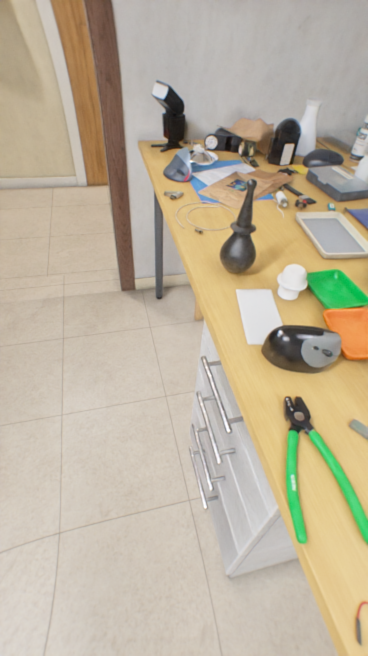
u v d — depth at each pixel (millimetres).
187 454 1212
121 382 1407
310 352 531
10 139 2351
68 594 937
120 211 1494
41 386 1372
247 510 666
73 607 923
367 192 1020
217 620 919
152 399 1360
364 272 767
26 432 1233
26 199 2458
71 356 1487
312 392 530
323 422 494
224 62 1211
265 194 1011
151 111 1257
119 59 1139
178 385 1414
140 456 1197
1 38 2068
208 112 1305
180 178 1039
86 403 1330
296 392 528
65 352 1500
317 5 1199
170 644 891
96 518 1054
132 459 1188
